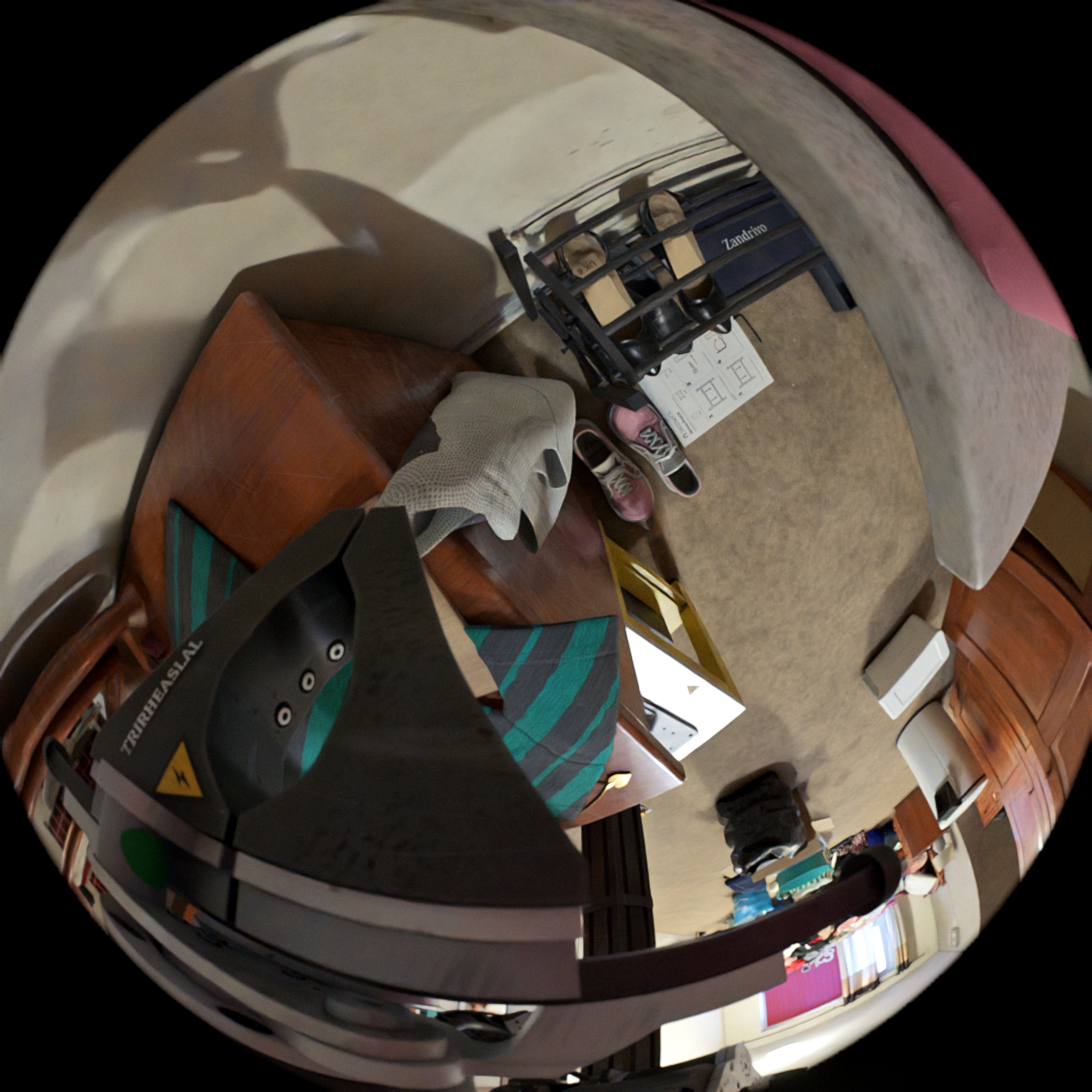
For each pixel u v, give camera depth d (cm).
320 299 25.2
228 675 5.1
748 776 140.9
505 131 16.9
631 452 91.9
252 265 14.9
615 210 33.4
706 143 30.6
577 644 22.3
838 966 151.3
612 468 84.7
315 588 7.2
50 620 12.4
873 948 129.7
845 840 190.0
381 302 34.3
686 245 44.8
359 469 18.5
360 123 9.3
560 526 50.8
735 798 139.8
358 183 14.8
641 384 85.4
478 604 21.2
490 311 67.0
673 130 24.7
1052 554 35.3
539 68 9.7
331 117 7.4
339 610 7.9
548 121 17.4
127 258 5.2
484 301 58.8
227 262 12.7
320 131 8.1
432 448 13.3
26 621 7.9
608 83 13.1
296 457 18.2
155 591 22.4
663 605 90.7
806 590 104.8
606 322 53.6
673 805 148.2
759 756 135.3
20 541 6.1
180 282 10.5
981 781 67.9
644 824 154.9
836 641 112.3
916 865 145.0
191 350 16.3
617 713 23.8
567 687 22.6
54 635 13.5
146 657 26.1
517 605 21.9
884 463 87.5
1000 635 62.5
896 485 89.7
